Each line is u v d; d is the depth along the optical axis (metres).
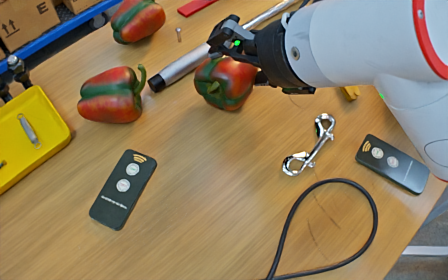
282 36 0.308
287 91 0.444
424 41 0.181
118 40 0.532
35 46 1.608
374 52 0.216
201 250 0.383
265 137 0.466
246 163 0.444
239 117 0.483
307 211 0.409
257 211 0.409
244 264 0.375
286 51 0.299
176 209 0.410
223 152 0.453
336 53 0.247
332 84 0.289
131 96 0.428
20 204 0.406
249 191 0.423
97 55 0.551
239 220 0.403
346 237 0.391
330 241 0.388
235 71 0.433
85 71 0.531
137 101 0.464
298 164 0.444
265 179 0.432
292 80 0.326
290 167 0.441
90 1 1.722
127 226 0.396
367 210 0.409
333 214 0.407
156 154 0.450
